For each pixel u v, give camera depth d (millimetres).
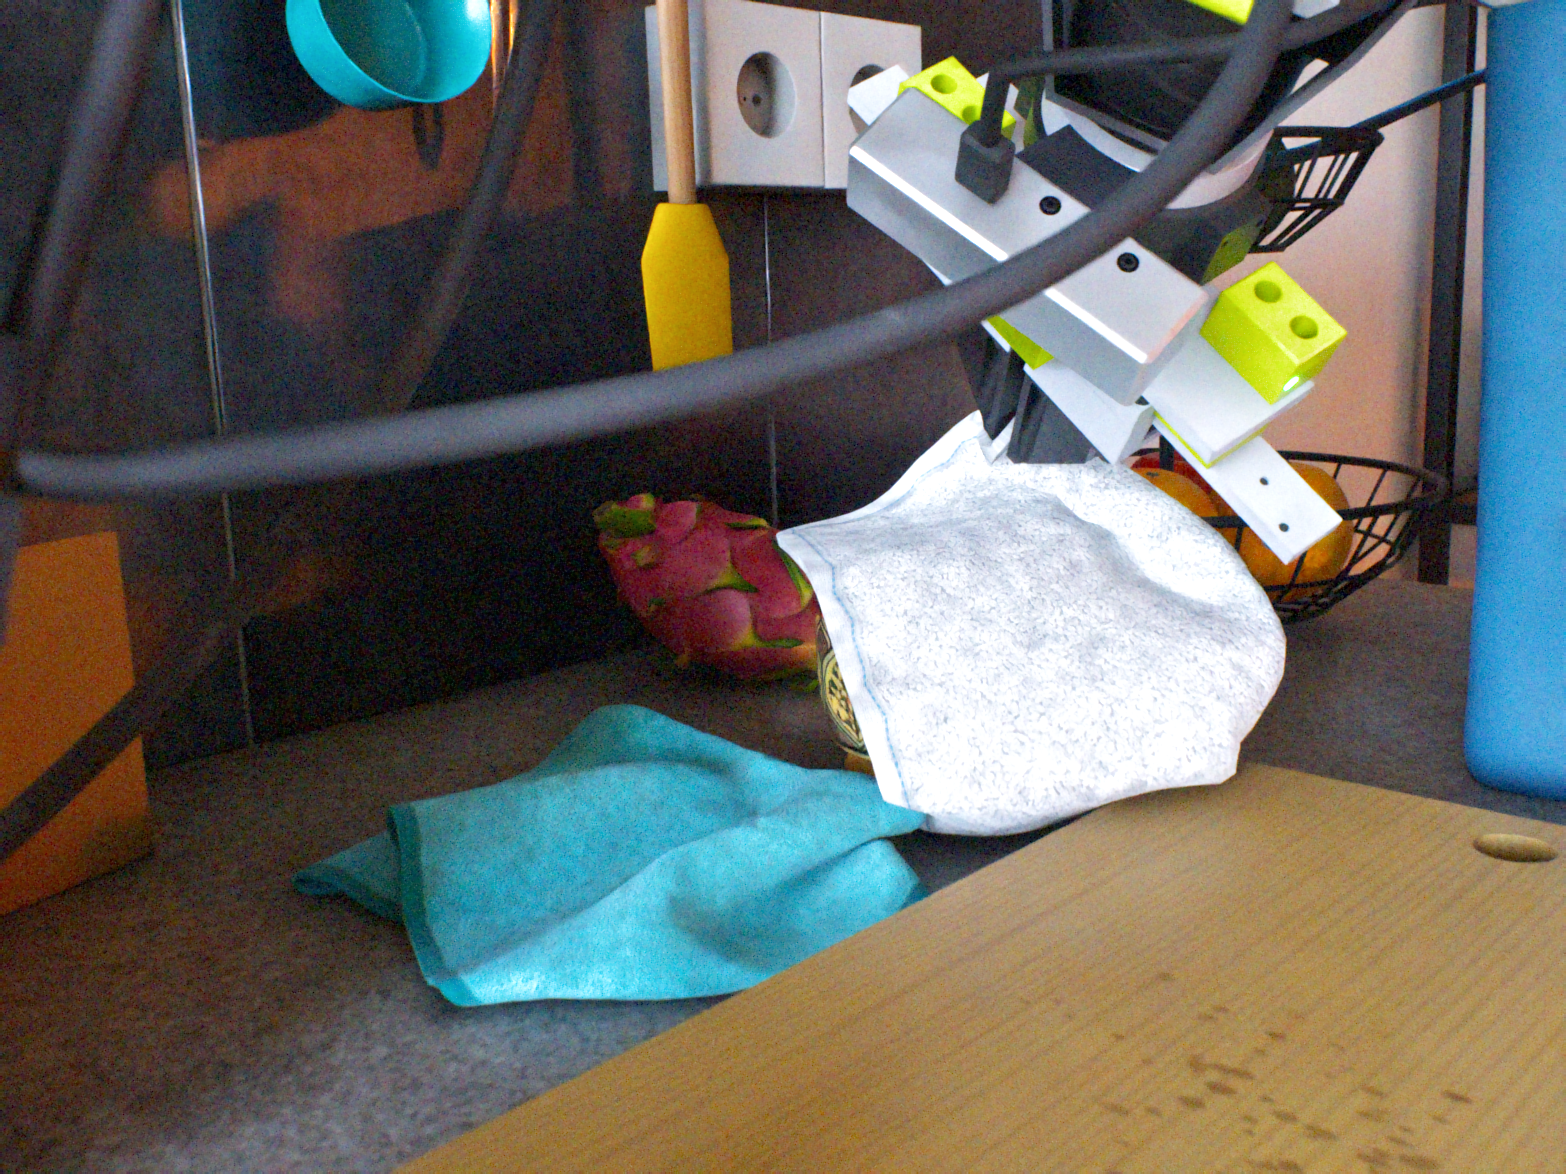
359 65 580
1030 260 154
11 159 527
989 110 322
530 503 700
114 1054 369
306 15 539
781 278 798
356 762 594
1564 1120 289
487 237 208
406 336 207
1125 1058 317
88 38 540
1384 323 1349
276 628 617
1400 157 1334
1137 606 485
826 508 843
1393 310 1360
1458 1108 294
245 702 614
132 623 575
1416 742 576
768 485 808
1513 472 496
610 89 705
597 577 733
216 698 602
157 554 579
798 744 599
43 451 124
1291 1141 285
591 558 729
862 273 842
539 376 695
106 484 125
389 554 650
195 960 420
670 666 728
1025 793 454
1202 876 410
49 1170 320
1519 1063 310
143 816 497
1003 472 548
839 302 832
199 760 602
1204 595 505
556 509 710
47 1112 343
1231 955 363
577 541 721
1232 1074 309
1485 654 514
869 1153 285
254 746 618
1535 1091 299
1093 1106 299
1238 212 379
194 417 583
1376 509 671
